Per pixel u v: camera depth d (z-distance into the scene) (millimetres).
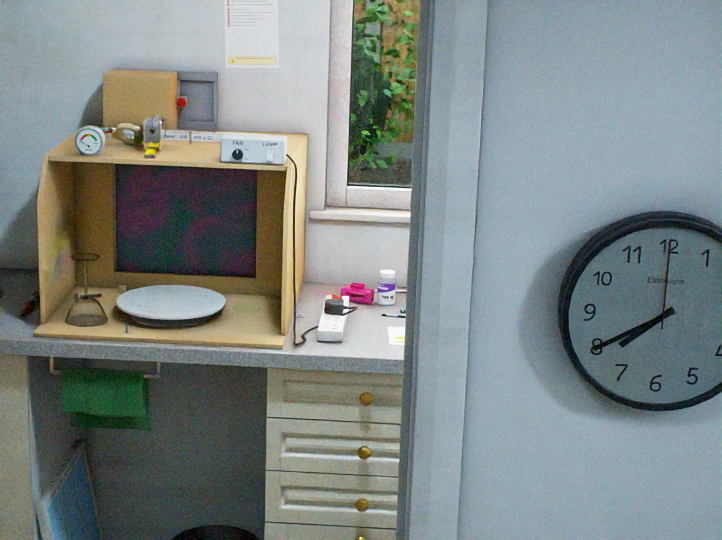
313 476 3623
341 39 3949
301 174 3832
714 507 1843
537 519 1861
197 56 3933
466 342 1787
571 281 1730
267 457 3616
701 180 1728
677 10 1675
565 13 1683
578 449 1832
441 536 1861
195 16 3903
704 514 1846
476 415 1827
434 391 1808
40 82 3978
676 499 1843
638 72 1697
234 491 4282
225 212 3871
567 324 1745
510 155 1733
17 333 3574
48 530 3743
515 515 1862
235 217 3873
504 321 1791
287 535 3672
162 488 4293
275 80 3939
